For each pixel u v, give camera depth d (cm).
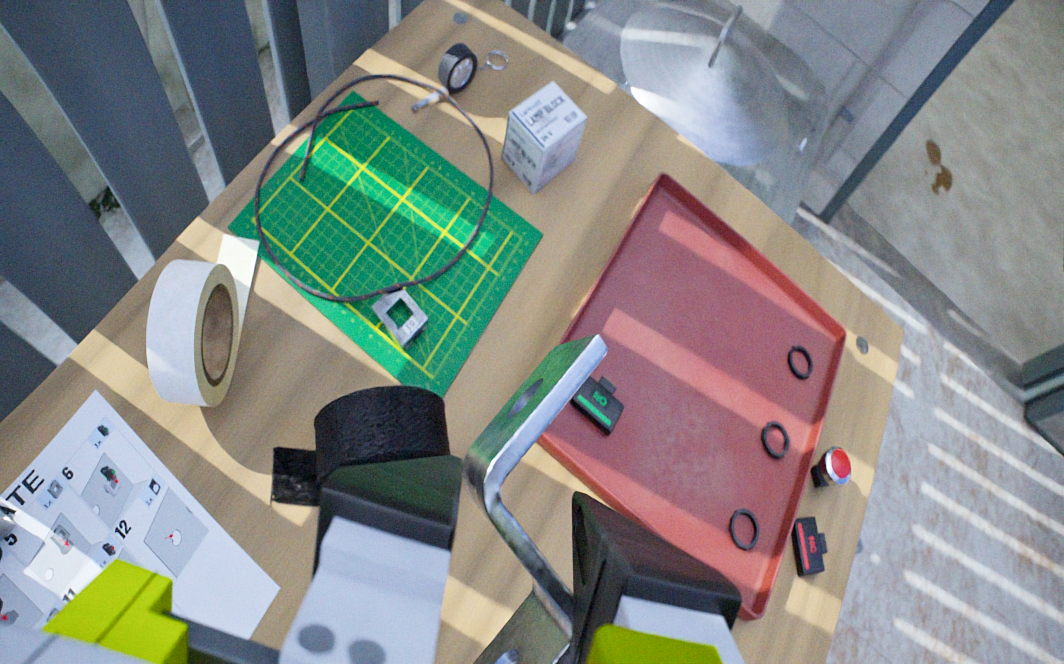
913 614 131.0
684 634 9.9
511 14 64.1
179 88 139.3
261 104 66.2
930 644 128.8
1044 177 218.5
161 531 37.1
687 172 59.7
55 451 37.4
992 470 153.1
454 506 11.0
